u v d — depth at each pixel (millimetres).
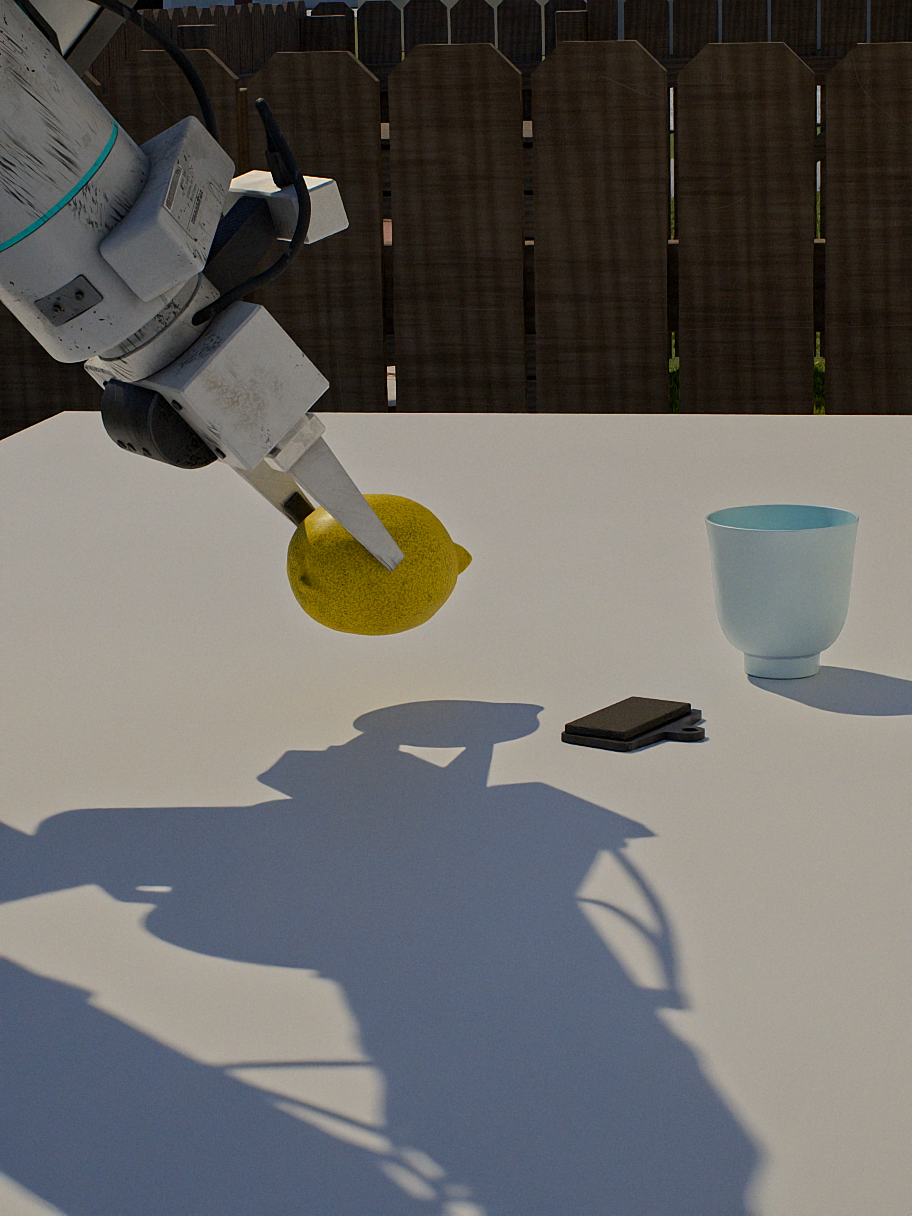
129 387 1504
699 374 3086
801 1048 1068
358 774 1450
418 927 1214
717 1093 1027
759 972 1150
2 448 2499
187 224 1428
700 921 1214
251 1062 1066
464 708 1576
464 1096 1029
